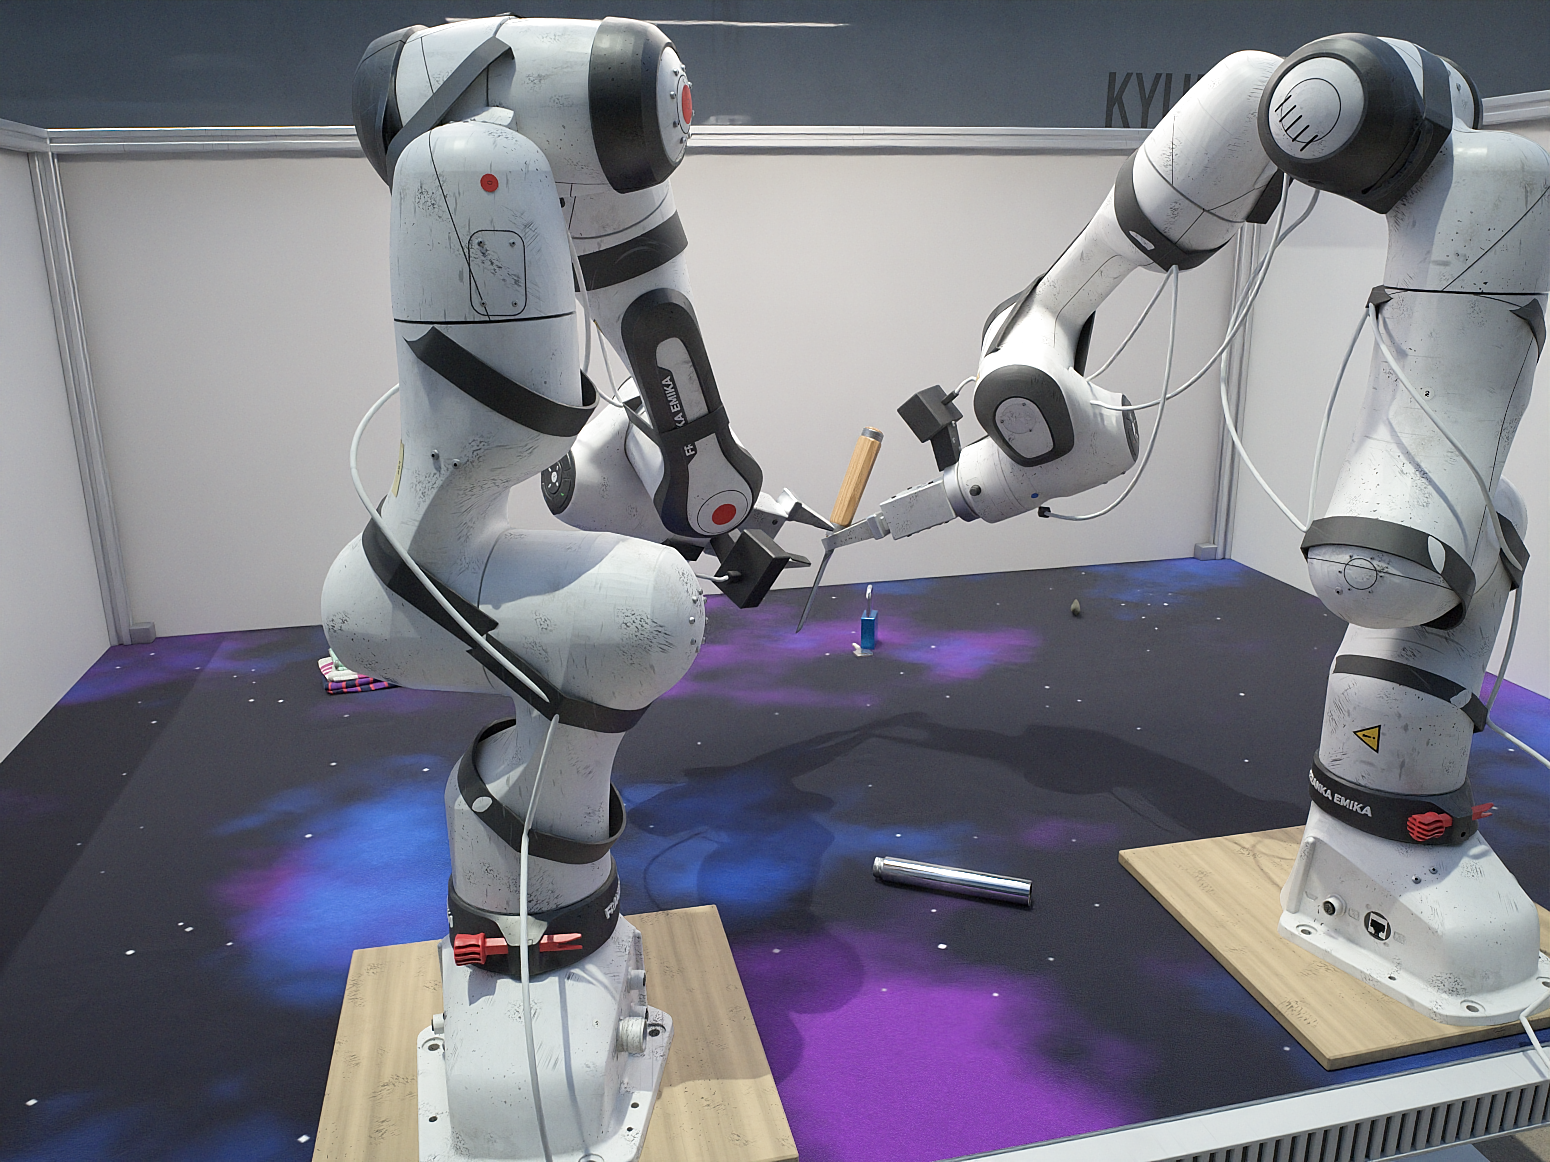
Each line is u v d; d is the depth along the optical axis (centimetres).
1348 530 84.4
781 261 187.9
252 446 178.3
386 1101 81.1
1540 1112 84.1
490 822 76.4
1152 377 207.0
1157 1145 78.2
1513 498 92.1
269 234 171.1
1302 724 143.8
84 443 170.8
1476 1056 85.4
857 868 113.0
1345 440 184.1
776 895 108.6
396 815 124.8
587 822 78.9
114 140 161.6
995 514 124.4
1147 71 225.8
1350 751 94.5
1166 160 96.6
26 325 155.4
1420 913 89.6
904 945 100.6
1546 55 240.9
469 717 150.3
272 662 171.0
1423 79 81.9
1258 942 97.7
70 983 96.6
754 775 132.9
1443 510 82.8
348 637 75.4
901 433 199.8
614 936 83.0
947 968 97.3
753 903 107.3
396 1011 90.7
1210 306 205.7
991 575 208.8
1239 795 126.1
